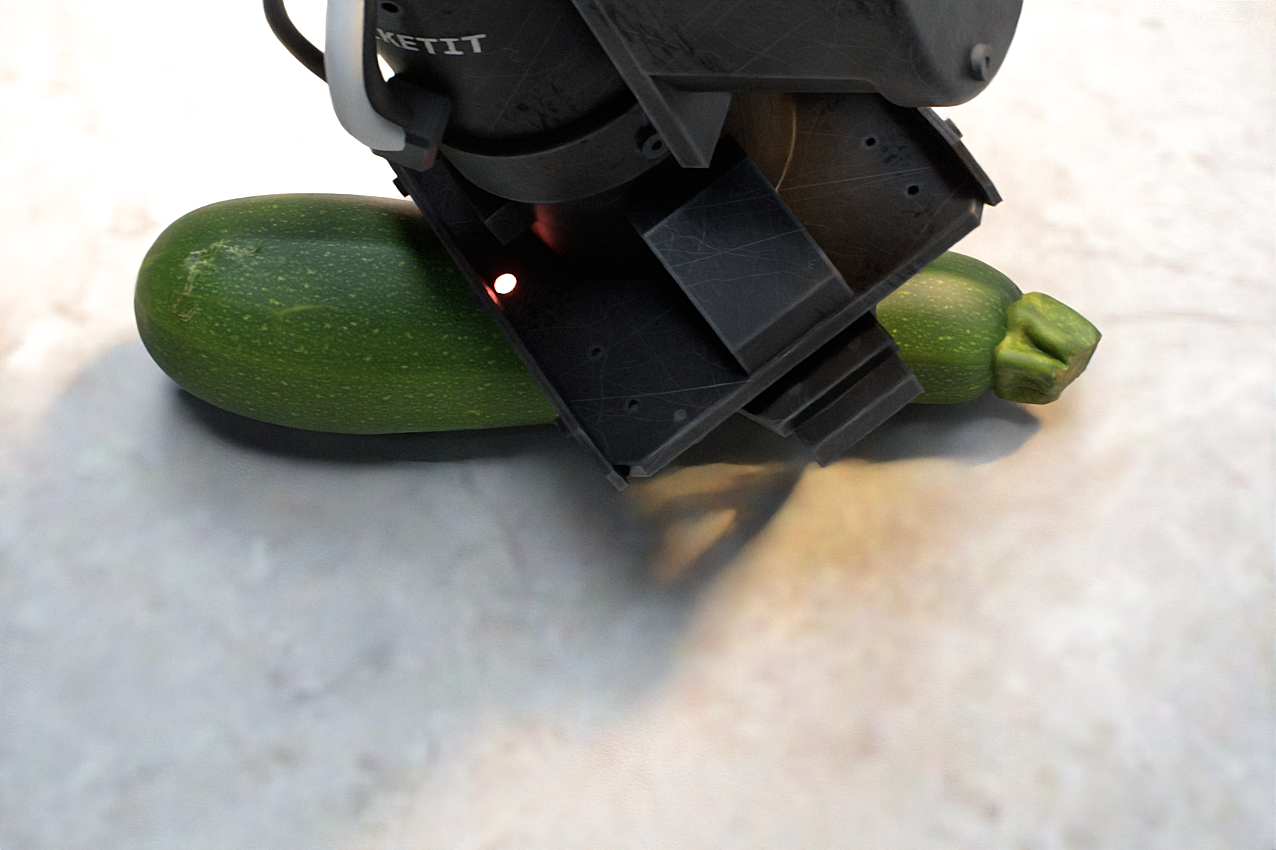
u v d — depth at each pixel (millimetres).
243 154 567
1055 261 554
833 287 437
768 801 500
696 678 512
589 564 523
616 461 446
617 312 461
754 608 519
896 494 530
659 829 498
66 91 575
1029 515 527
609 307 463
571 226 449
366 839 497
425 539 526
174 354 501
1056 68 577
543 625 517
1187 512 528
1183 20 582
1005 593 520
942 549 524
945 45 368
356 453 535
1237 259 554
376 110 397
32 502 530
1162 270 553
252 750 506
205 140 569
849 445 455
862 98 461
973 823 498
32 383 542
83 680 512
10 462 534
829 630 516
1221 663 513
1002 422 537
